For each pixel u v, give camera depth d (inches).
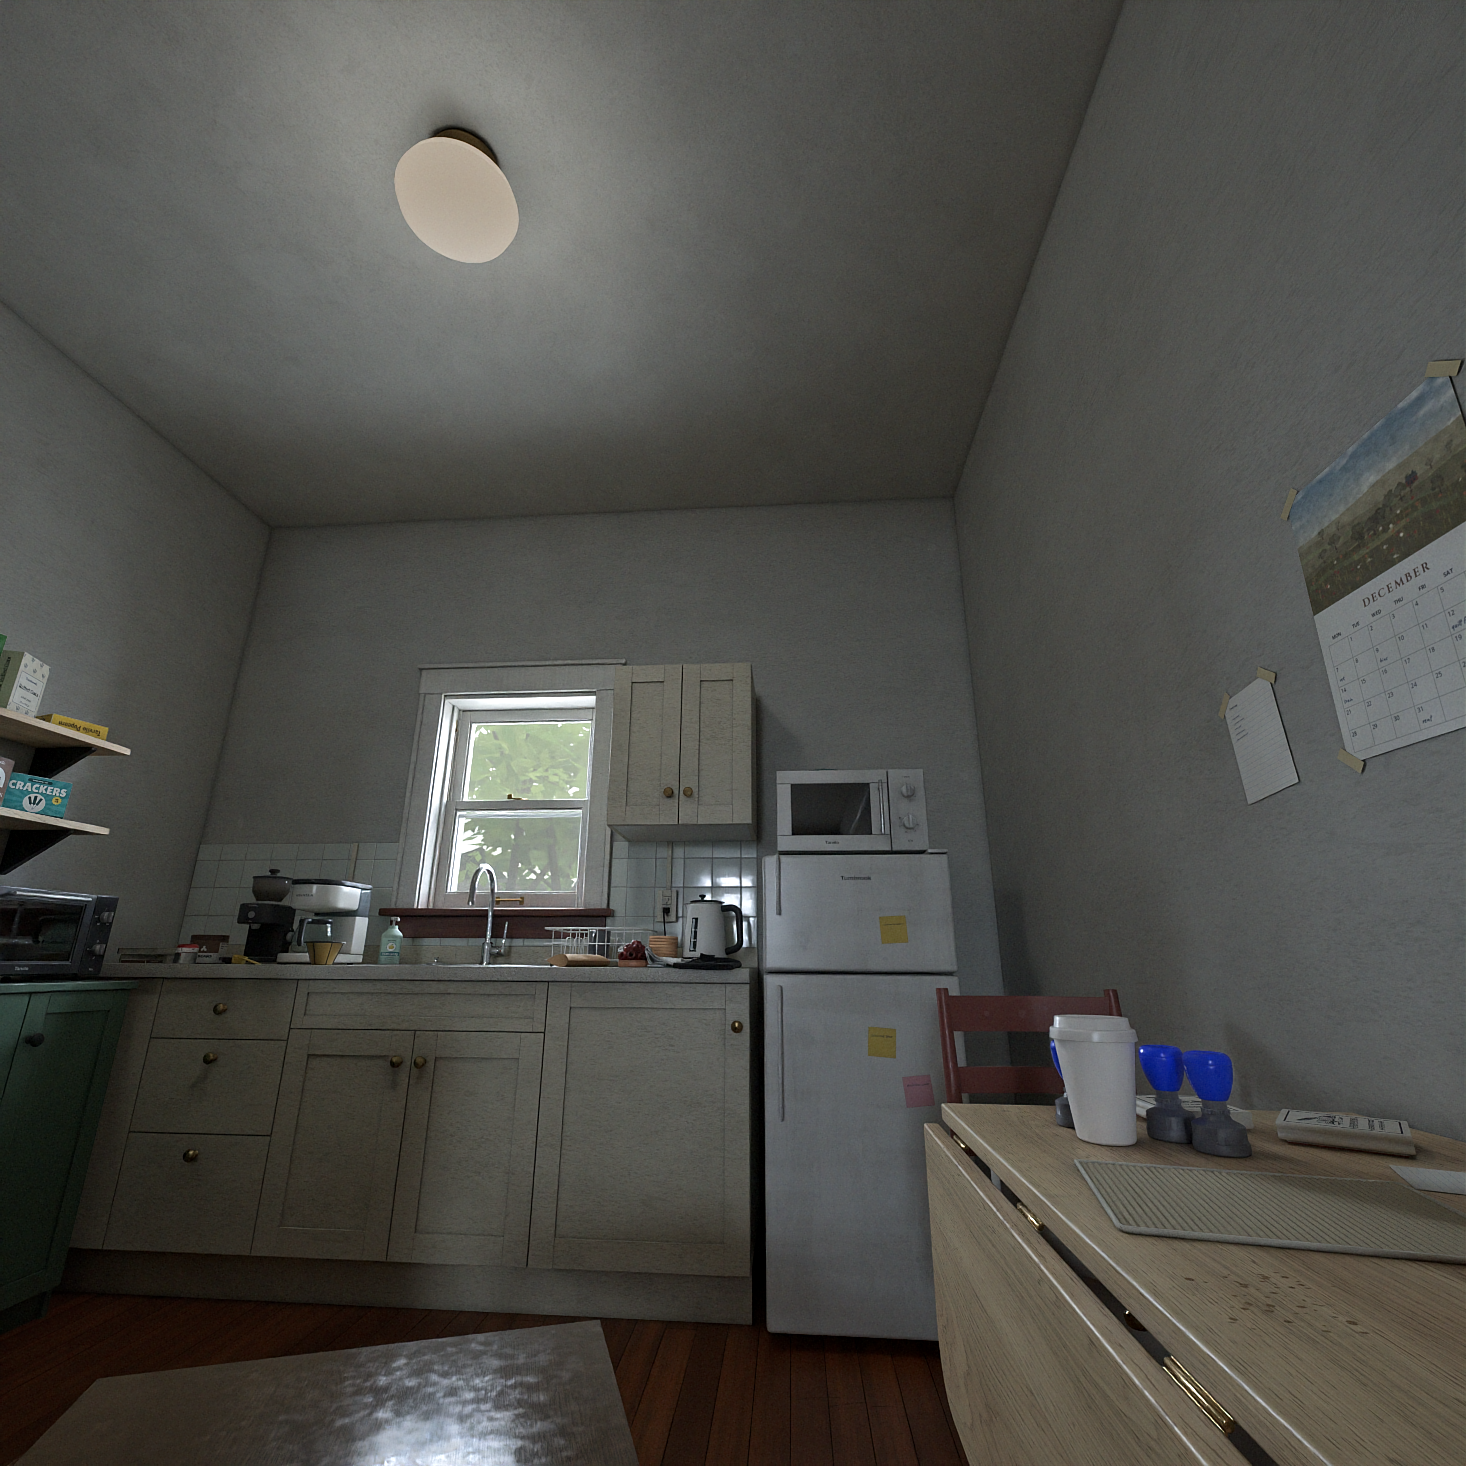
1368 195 37.14
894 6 63.06
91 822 102.41
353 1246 81.21
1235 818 49.24
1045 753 85.29
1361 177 37.57
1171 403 56.27
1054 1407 20.35
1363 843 38.30
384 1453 29.76
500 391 105.90
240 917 101.92
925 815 89.30
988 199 78.87
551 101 70.20
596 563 131.18
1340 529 39.36
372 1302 81.80
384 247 84.68
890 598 124.17
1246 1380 13.47
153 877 112.20
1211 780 51.94
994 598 104.77
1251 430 46.76
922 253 84.91
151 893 111.80
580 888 117.83
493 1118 84.25
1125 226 63.13
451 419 111.44
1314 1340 14.94
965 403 107.50
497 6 63.25
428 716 124.01
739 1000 85.56
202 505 123.10
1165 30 56.07
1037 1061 90.23
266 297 91.17
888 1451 57.97
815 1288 73.76
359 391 106.10
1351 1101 39.48
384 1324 77.65
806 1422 61.56
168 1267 84.63
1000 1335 25.67
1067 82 68.38
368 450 118.34
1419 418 34.36
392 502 131.69
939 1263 36.47
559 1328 40.05
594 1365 36.39
